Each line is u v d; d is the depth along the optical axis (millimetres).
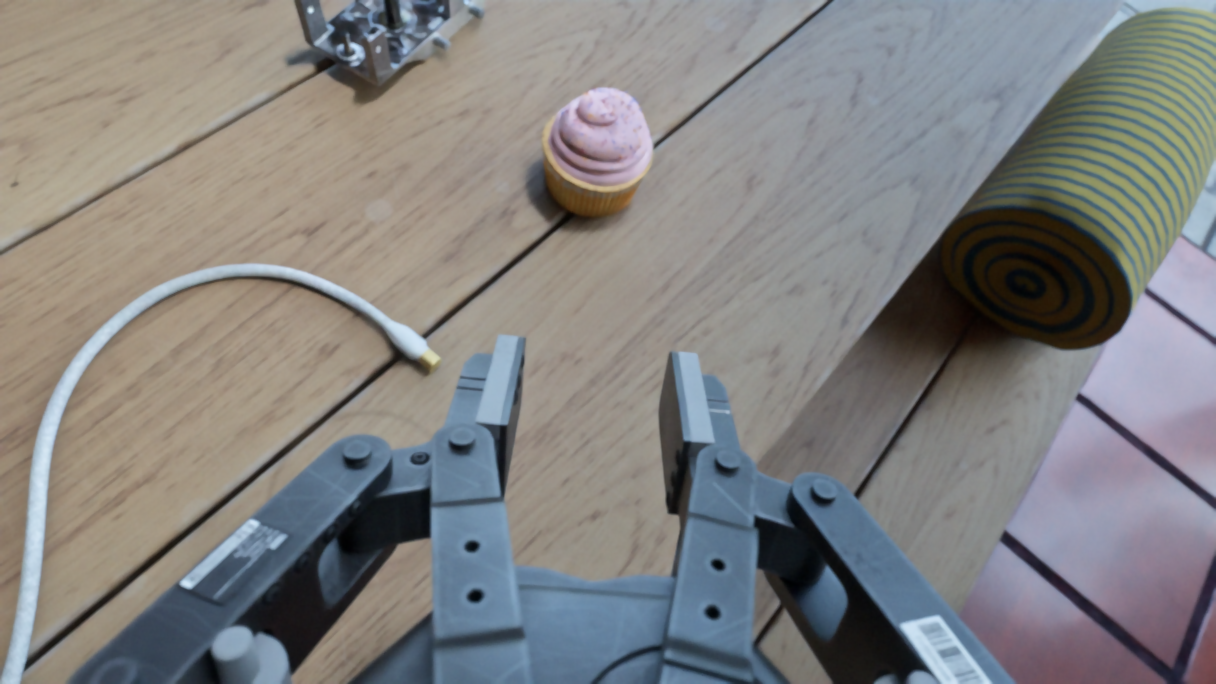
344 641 282
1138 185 705
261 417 314
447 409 330
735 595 102
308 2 371
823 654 125
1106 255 657
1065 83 869
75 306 321
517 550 308
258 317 333
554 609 103
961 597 653
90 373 309
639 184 383
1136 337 1410
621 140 350
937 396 742
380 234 363
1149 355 1396
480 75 421
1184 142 744
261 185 364
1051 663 1096
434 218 373
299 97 392
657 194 405
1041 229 681
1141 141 732
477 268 365
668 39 462
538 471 325
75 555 279
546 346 352
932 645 105
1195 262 1530
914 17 516
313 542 108
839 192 430
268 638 101
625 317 367
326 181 371
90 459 295
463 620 93
